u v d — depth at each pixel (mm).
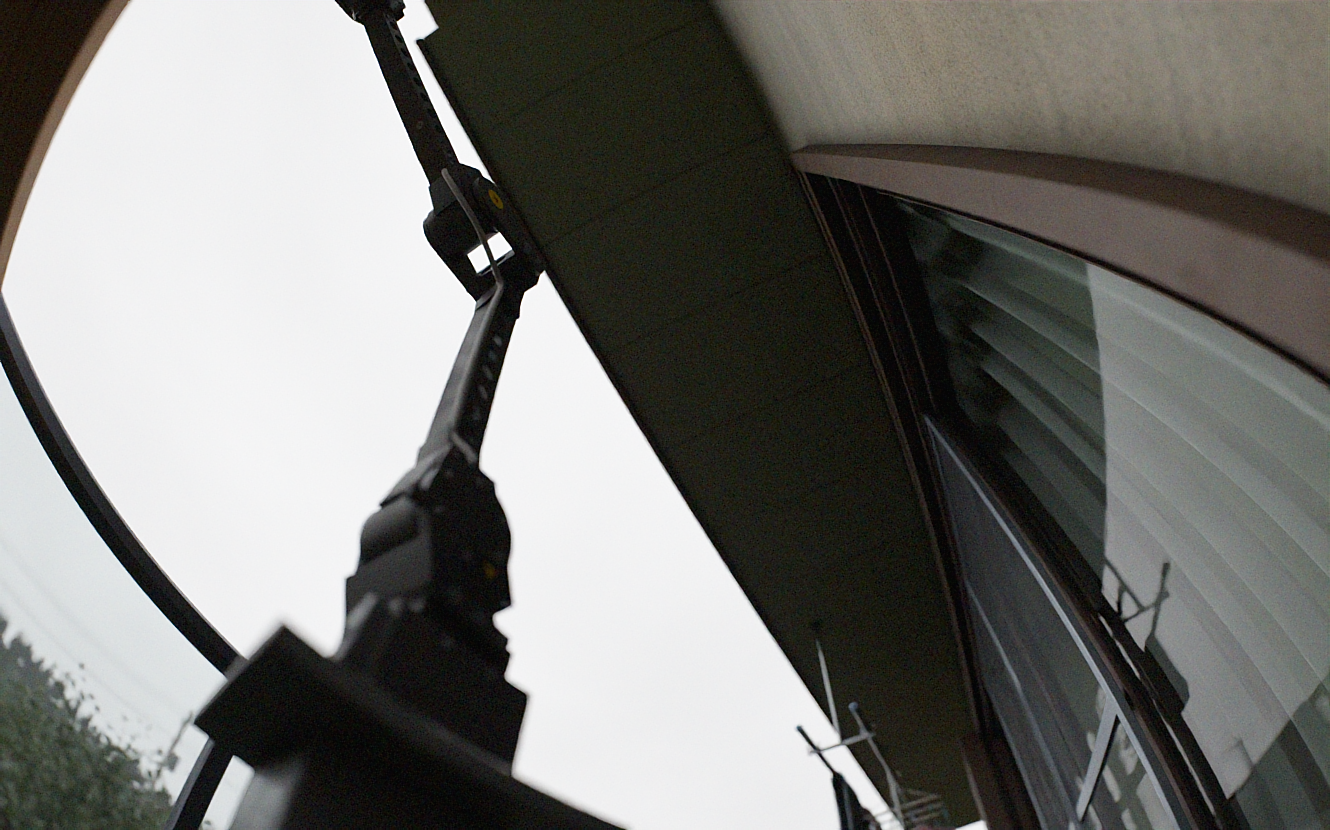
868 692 2920
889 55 514
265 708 154
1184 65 161
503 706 235
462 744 170
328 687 141
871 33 520
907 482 2204
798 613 2558
